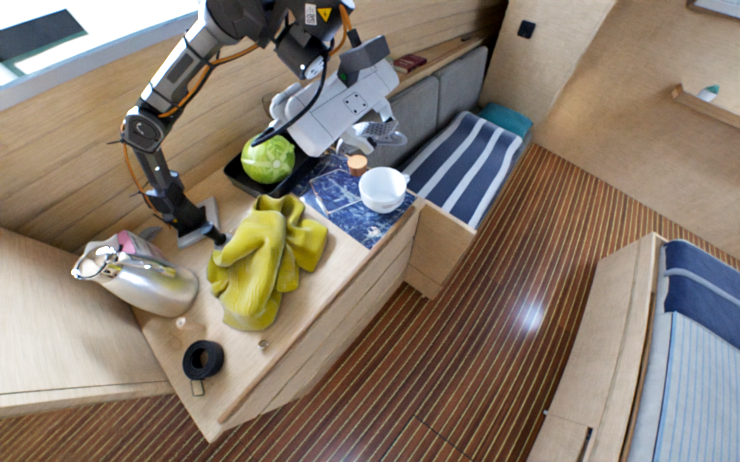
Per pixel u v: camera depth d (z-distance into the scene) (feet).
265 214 1.748
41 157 1.301
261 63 2.139
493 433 3.247
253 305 1.524
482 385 3.634
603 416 2.318
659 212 5.380
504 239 5.050
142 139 1.090
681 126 3.987
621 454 1.950
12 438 0.698
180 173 2.210
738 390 1.871
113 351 1.246
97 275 1.103
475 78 4.354
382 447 3.208
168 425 1.603
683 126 3.962
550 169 6.182
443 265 2.978
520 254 4.860
